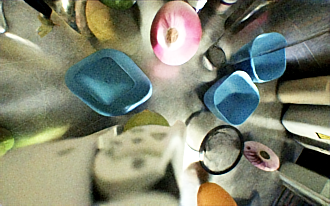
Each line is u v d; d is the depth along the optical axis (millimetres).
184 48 101
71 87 90
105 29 128
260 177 247
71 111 125
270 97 233
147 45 145
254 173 239
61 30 116
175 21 85
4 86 106
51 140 121
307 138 233
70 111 124
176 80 162
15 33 105
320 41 169
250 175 235
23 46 108
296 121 221
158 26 92
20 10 105
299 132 233
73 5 82
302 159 463
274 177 264
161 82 155
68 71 89
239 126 212
